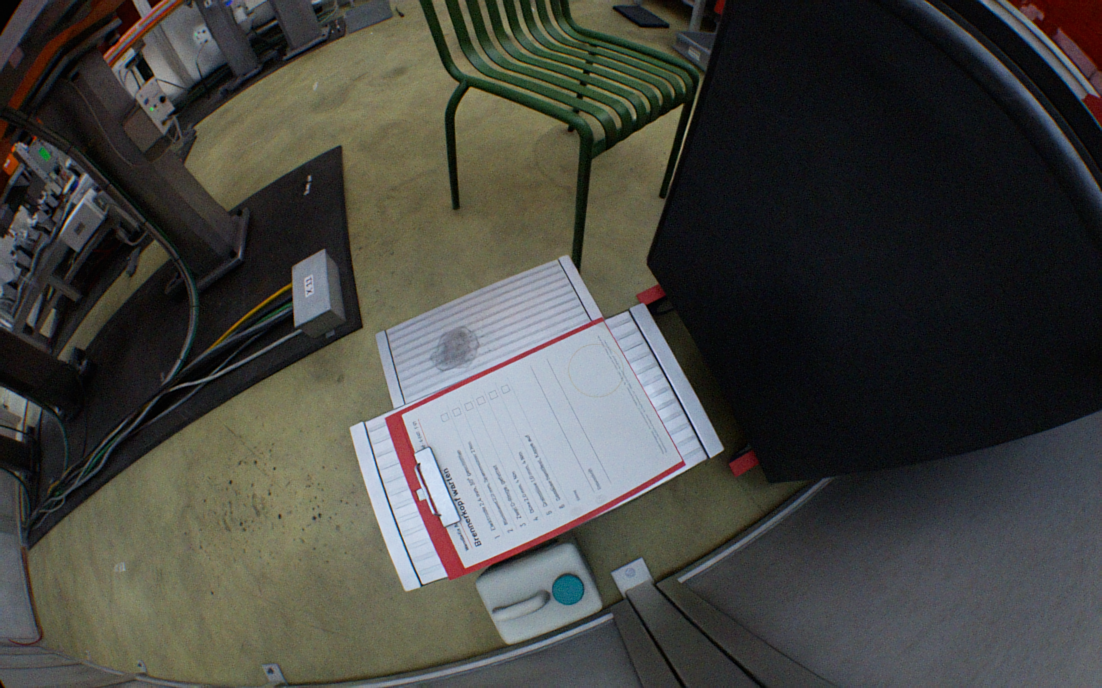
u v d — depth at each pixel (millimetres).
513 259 1004
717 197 486
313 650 613
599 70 639
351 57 1627
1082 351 77
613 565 736
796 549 503
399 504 410
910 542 292
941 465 379
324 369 886
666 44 1582
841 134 250
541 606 488
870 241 278
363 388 870
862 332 332
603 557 743
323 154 1192
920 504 344
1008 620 82
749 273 495
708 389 880
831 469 451
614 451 435
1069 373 92
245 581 657
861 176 254
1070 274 78
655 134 1223
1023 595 84
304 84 1542
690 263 639
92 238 843
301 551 712
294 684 559
